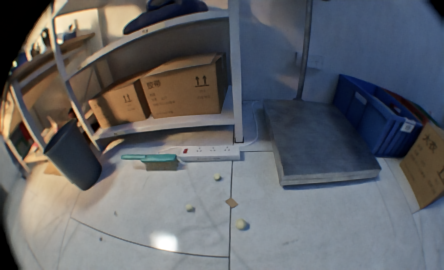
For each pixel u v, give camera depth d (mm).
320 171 445
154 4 281
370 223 374
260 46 680
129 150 660
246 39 650
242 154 614
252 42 663
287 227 409
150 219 424
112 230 377
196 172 558
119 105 542
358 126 653
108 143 720
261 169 561
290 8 489
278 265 335
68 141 333
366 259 295
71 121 401
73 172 385
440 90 473
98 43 481
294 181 467
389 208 394
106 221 396
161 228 407
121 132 590
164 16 301
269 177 535
